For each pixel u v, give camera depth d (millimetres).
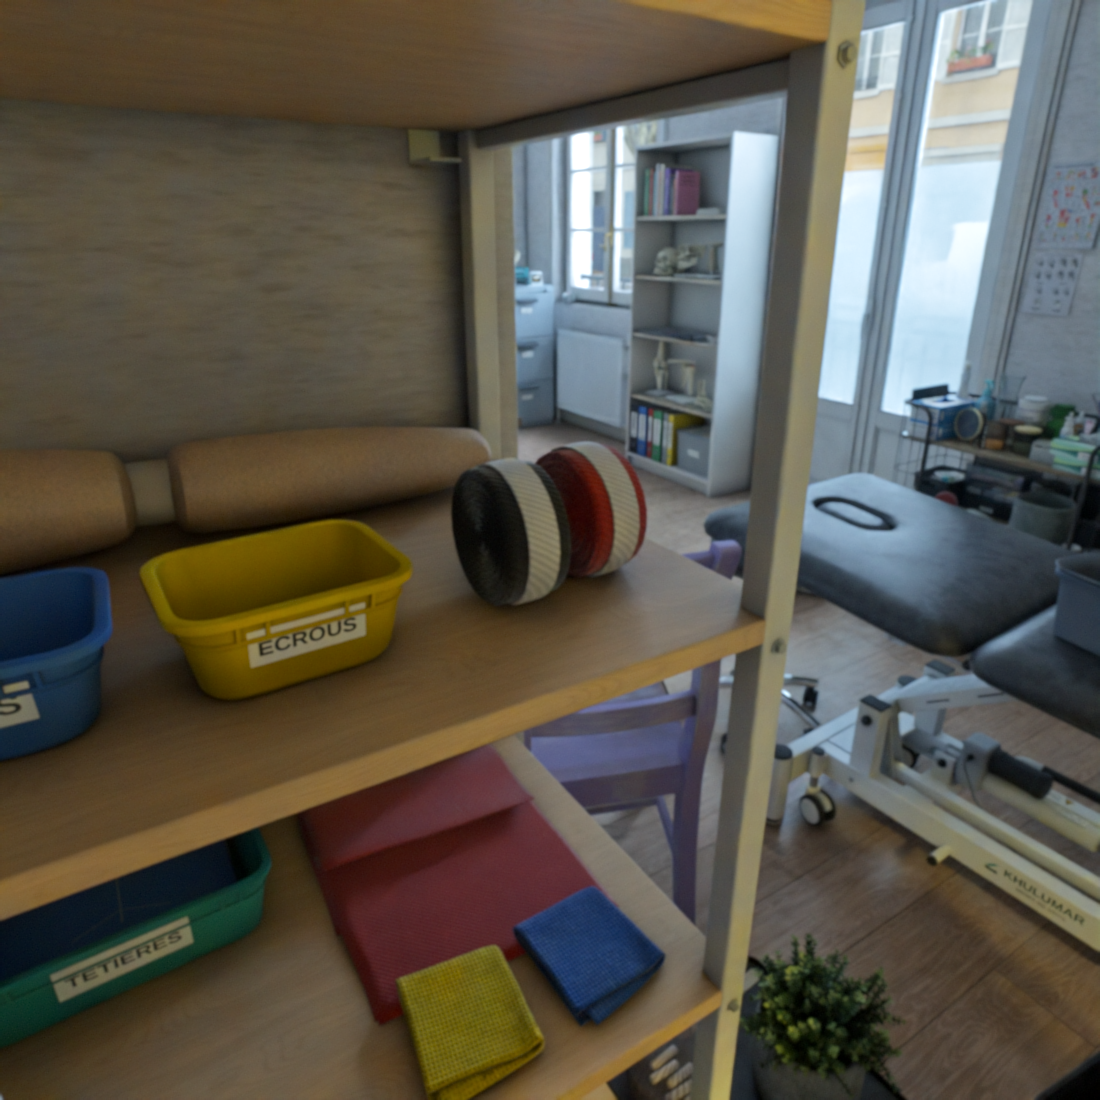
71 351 606
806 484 455
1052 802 1762
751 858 555
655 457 4765
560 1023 572
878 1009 832
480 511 480
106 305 609
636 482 510
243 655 374
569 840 748
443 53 389
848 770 1884
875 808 2014
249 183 635
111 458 548
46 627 408
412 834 723
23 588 400
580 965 604
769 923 1675
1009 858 1595
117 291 610
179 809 317
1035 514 2649
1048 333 2996
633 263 4563
